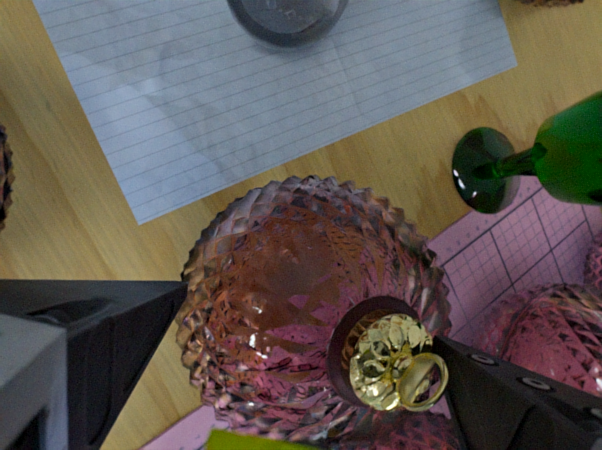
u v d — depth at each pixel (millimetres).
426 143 258
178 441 203
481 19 272
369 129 243
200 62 205
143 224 197
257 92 216
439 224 264
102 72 188
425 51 255
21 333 51
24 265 179
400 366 101
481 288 274
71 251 186
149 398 200
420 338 106
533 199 291
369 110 241
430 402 89
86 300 76
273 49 219
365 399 103
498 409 79
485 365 92
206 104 206
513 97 285
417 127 255
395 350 103
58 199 184
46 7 179
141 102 195
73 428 62
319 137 230
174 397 205
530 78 291
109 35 189
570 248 307
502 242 280
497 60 278
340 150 236
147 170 197
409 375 100
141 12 194
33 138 179
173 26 199
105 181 191
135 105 194
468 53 268
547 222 297
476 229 271
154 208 198
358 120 239
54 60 181
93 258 190
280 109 221
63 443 59
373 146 244
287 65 222
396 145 250
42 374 50
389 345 102
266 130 218
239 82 212
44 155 181
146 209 197
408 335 104
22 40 176
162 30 197
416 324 108
